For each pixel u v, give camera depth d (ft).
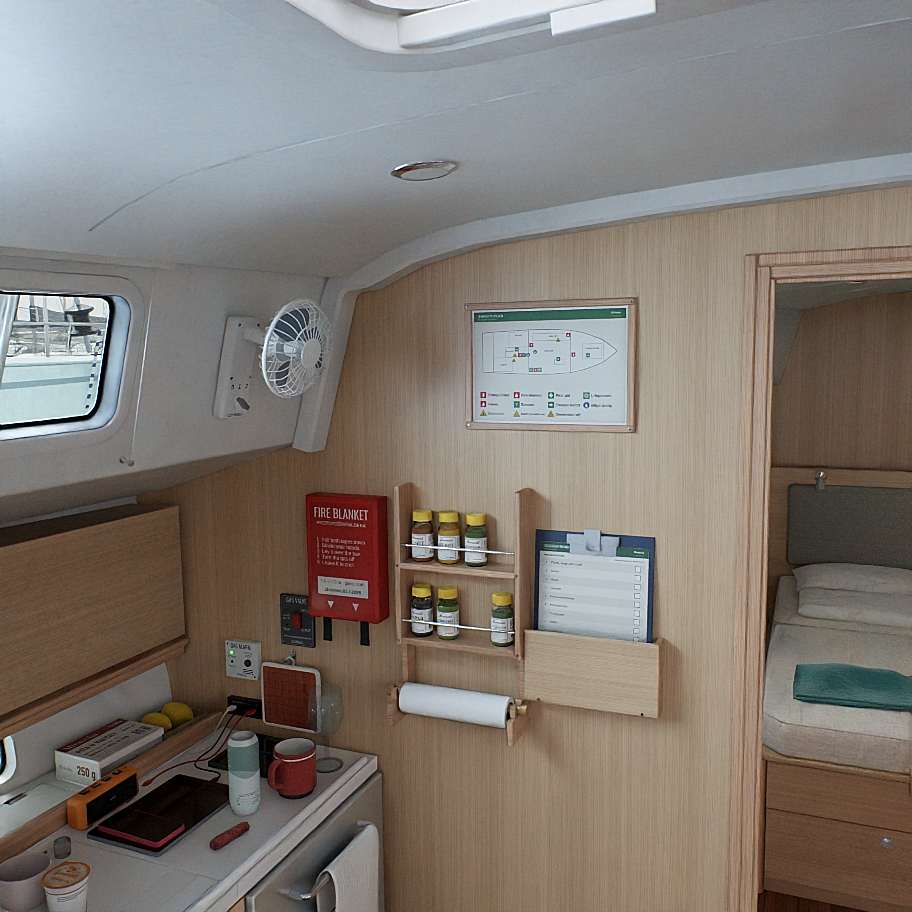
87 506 6.356
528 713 5.444
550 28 2.024
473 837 5.927
